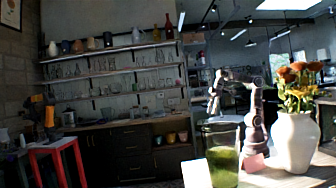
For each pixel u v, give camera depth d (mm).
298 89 420
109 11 2317
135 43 2121
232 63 7099
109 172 2006
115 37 2293
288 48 6694
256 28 5998
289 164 455
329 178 388
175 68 2341
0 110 1485
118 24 2328
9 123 1583
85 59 2275
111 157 1995
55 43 2133
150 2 2345
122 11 2327
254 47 7140
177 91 2385
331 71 4754
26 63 1951
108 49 2064
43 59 2015
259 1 3729
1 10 1524
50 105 1362
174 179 2100
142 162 2024
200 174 552
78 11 2293
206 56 7036
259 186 433
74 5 2288
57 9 2274
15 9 1740
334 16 4289
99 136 1993
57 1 2272
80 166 1515
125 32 2266
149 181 2085
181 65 2382
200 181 509
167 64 2099
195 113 2938
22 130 1762
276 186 417
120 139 1998
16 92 1742
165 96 2378
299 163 434
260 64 6781
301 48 6024
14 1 1715
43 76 2282
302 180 414
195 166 929
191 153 2044
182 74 2385
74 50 2101
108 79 2297
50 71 2251
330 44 4642
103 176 2002
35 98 1389
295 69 410
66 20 2286
